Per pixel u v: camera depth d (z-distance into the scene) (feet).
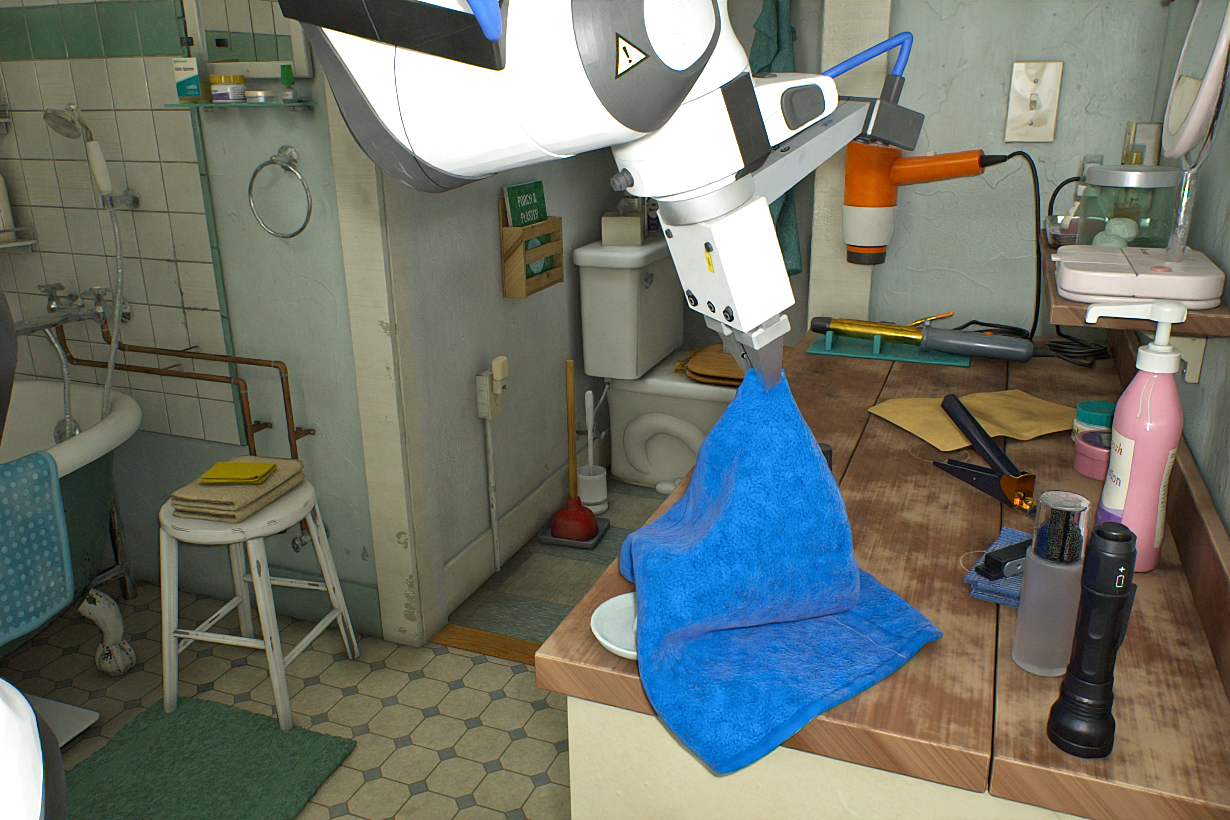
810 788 2.077
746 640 2.196
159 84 6.581
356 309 6.492
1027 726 1.937
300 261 6.628
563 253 9.065
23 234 7.528
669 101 1.406
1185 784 1.772
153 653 7.224
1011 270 4.932
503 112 1.408
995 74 4.688
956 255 5.010
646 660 2.007
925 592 2.452
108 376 6.970
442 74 1.414
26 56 6.955
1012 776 1.853
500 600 7.904
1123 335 4.189
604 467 10.547
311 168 6.359
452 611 7.724
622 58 1.315
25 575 5.773
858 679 2.074
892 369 4.365
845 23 4.810
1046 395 3.974
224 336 7.059
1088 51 4.514
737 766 1.962
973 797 1.935
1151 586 2.465
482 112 1.421
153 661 7.122
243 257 6.807
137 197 6.944
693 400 9.395
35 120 7.113
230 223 6.757
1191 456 2.792
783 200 9.764
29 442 7.444
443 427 7.375
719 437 2.108
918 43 4.773
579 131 1.409
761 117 1.694
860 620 2.288
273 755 6.052
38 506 5.837
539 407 8.937
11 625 5.713
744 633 2.224
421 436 6.916
